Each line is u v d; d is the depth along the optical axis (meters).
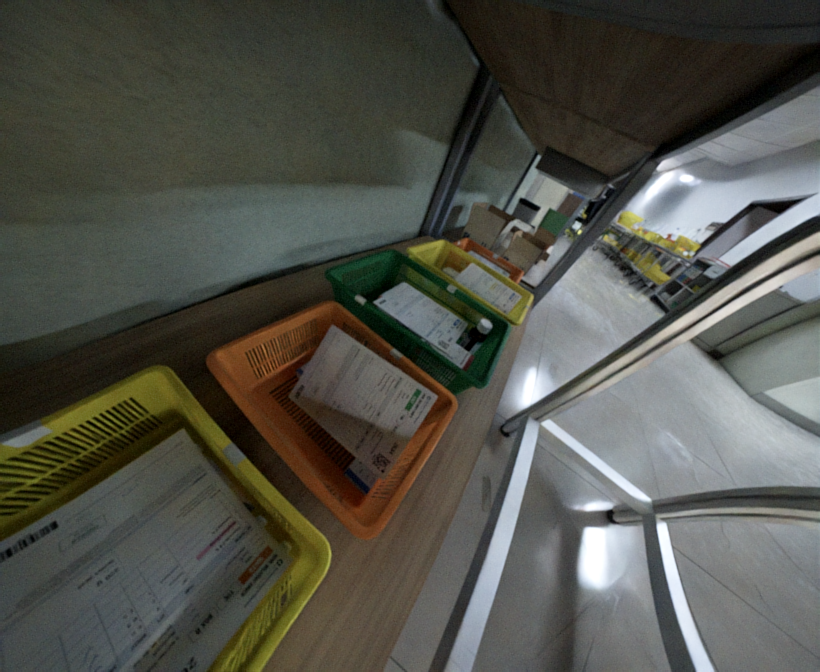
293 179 0.476
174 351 0.345
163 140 0.275
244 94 0.312
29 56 0.186
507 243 1.576
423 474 0.347
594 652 0.357
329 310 0.415
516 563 0.433
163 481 0.205
